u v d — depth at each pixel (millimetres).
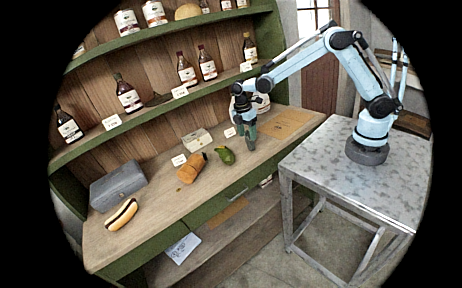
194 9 627
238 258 1157
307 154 693
